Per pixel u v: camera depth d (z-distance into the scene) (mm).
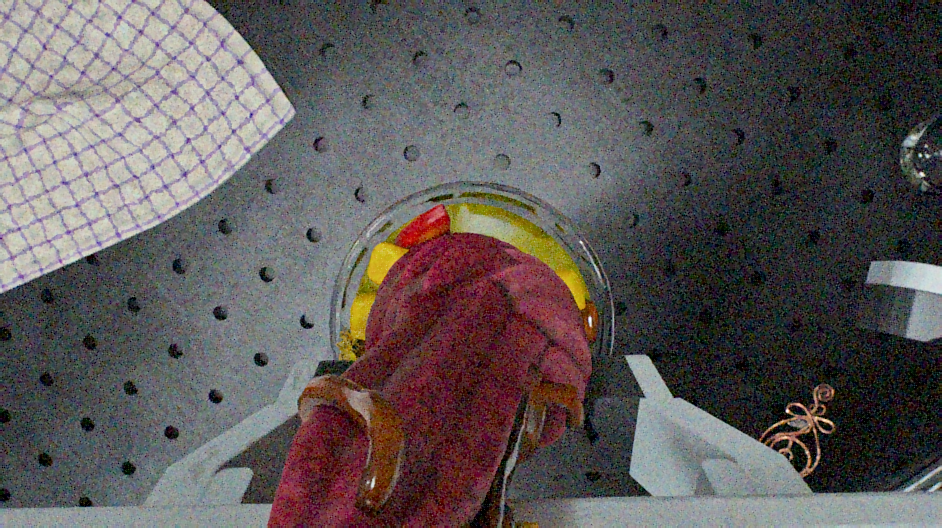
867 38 407
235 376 449
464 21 411
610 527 63
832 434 446
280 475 96
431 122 421
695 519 64
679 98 415
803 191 422
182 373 449
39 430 458
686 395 444
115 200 428
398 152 424
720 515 65
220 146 422
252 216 432
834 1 404
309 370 109
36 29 413
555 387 87
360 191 440
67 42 414
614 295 435
